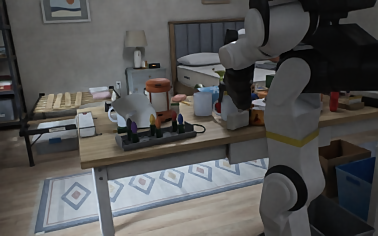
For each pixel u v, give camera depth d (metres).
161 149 1.000
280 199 0.890
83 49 4.393
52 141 3.022
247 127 1.161
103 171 0.991
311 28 0.609
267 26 0.583
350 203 1.824
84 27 4.326
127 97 1.228
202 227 1.781
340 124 1.289
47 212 2.016
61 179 2.478
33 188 2.362
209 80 3.649
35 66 4.246
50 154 3.044
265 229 1.028
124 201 2.097
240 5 5.002
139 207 2.014
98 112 1.517
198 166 2.581
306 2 0.577
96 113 1.500
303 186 0.866
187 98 1.727
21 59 4.170
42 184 2.411
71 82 4.450
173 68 4.827
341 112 1.290
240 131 1.119
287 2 0.593
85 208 2.036
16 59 4.084
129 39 4.295
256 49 0.687
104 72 4.566
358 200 1.762
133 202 2.078
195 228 1.775
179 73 4.684
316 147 0.917
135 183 2.342
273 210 0.919
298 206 0.886
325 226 1.553
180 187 2.243
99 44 4.446
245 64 0.883
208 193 2.142
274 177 0.901
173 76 4.860
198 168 2.543
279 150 0.916
